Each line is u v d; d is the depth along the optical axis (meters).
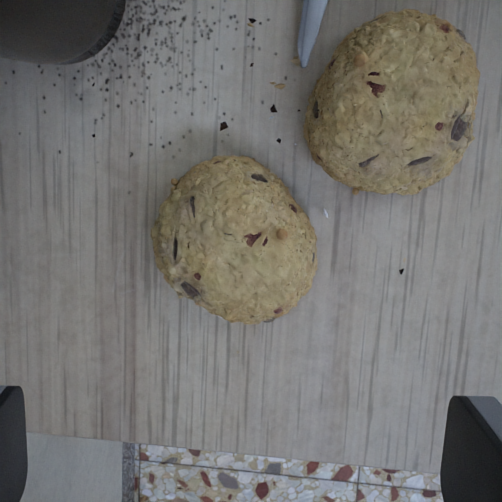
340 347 0.289
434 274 0.278
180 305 0.293
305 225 0.264
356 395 0.292
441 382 0.286
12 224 0.295
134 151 0.282
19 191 0.292
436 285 0.278
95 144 0.284
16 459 0.113
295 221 0.259
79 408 0.309
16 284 0.301
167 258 0.266
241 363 0.295
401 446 0.294
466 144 0.246
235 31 0.268
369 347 0.287
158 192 0.285
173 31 0.271
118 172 0.285
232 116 0.275
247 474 1.317
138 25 0.272
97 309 0.299
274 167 0.277
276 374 0.295
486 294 0.277
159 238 0.265
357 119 0.242
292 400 0.296
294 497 1.315
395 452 0.295
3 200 0.294
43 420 0.313
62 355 0.305
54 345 0.305
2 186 0.292
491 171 0.267
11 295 0.302
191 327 0.295
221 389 0.299
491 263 0.274
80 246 0.294
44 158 0.288
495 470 0.097
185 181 0.264
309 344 0.290
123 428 0.309
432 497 1.280
